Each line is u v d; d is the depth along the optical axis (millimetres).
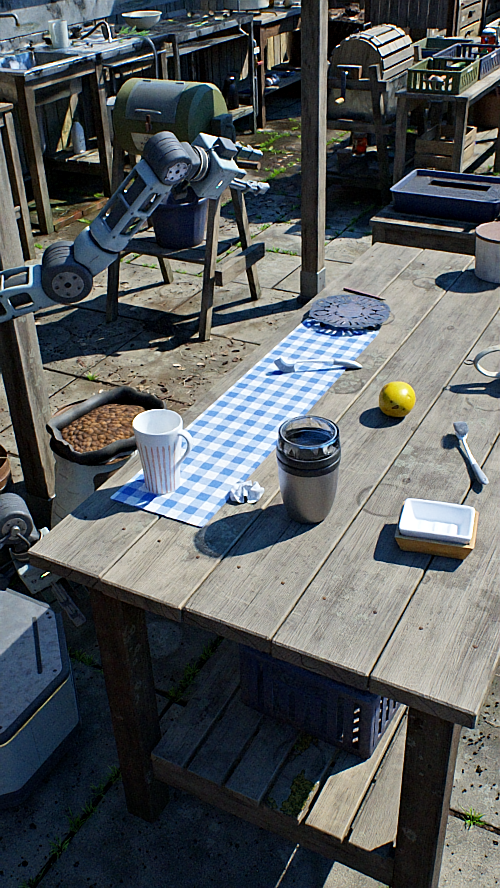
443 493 1553
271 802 1654
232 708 1845
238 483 1585
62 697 1922
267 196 5586
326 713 1816
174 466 1547
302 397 1848
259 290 4211
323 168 3851
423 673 1206
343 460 1651
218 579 1381
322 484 1428
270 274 4487
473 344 2043
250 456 1666
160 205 3766
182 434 1508
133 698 1678
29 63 5236
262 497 1560
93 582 1409
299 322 2168
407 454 1660
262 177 5946
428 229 3188
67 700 1942
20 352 2366
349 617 1301
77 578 1425
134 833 1873
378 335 2093
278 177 5933
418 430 1731
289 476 1429
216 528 1490
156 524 1504
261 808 1696
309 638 1267
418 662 1223
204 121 3562
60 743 1961
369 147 5900
